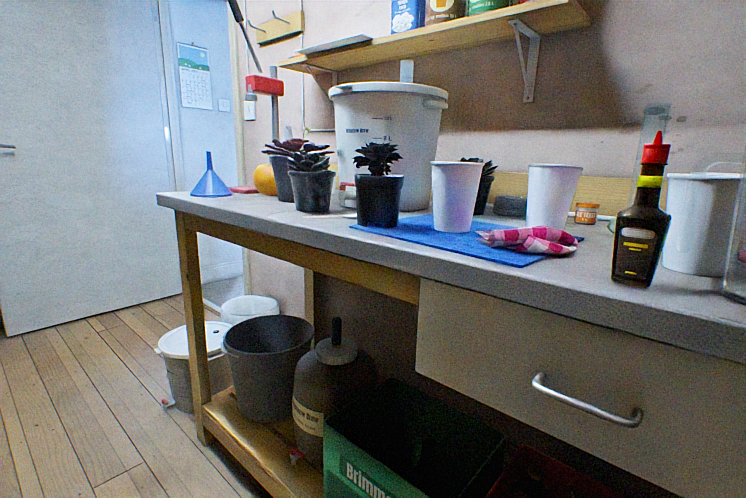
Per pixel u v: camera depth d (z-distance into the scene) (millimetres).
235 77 1787
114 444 1316
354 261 665
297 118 1562
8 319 1998
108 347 1956
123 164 2289
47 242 2070
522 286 428
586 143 887
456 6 928
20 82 1881
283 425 1189
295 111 1563
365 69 1285
